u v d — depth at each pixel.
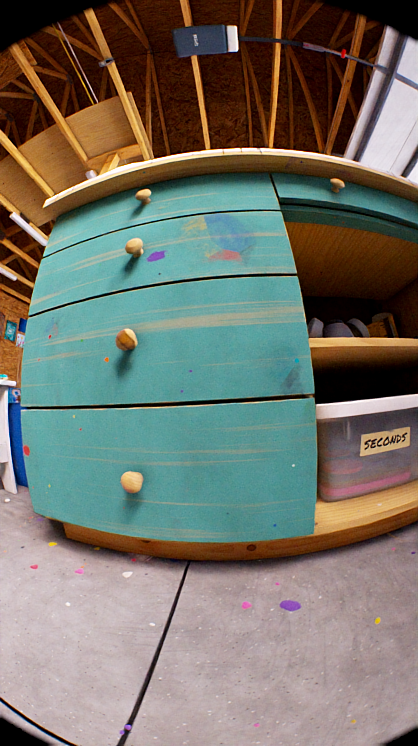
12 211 1.454
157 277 0.355
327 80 0.841
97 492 0.329
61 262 0.381
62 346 0.358
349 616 0.172
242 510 0.310
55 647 0.100
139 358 0.343
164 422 0.331
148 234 0.367
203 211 0.364
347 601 0.204
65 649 0.104
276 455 0.315
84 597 0.225
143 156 1.393
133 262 0.363
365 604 0.183
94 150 1.203
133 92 1.152
